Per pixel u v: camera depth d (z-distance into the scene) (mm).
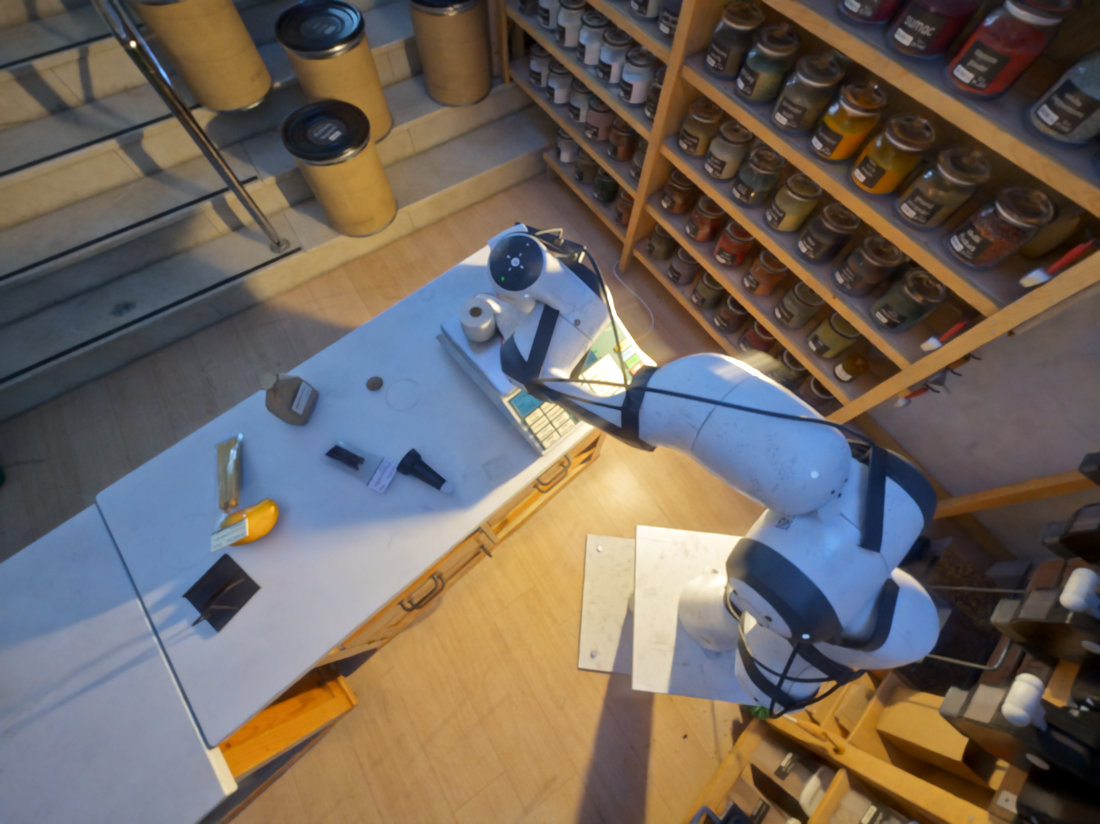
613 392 978
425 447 978
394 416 1008
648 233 2078
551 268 536
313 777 1402
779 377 1714
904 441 1751
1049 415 1296
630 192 1879
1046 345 1218
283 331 2069
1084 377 1185
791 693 596
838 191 1156
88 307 1902
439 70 2022
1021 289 1013
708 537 1049
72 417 1890
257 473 953
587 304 560
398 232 2263
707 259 1707
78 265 1838
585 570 1642
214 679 800
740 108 1269
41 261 1773
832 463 363
